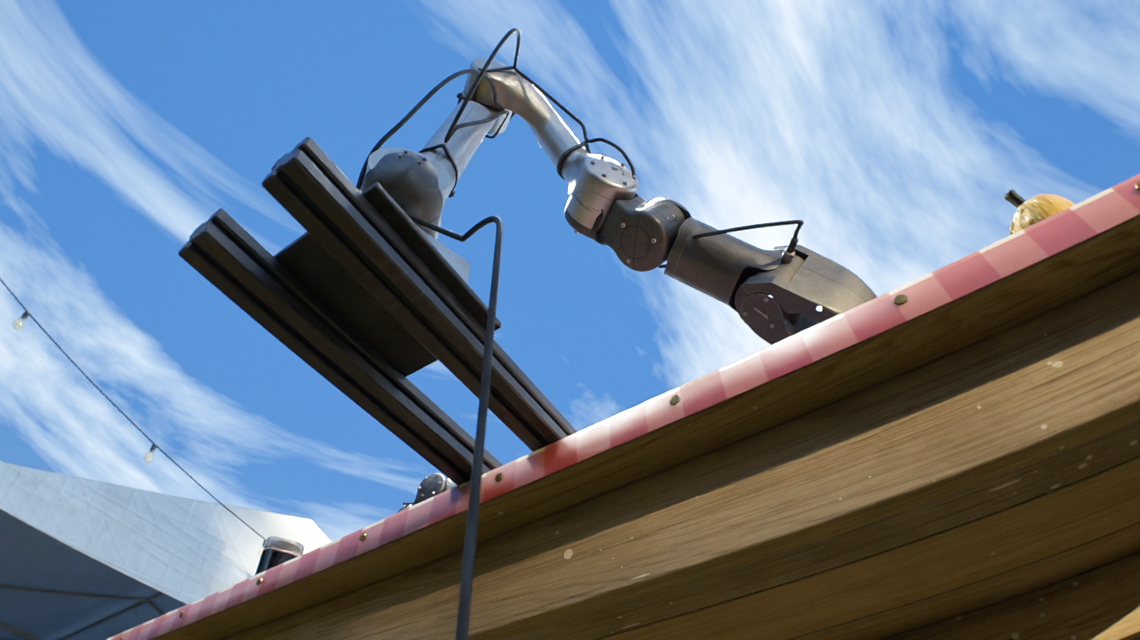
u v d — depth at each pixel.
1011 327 0.376
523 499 0.502
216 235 0.365
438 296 0.418
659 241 0.630
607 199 0.651
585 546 0.474
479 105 0.686
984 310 0.366
